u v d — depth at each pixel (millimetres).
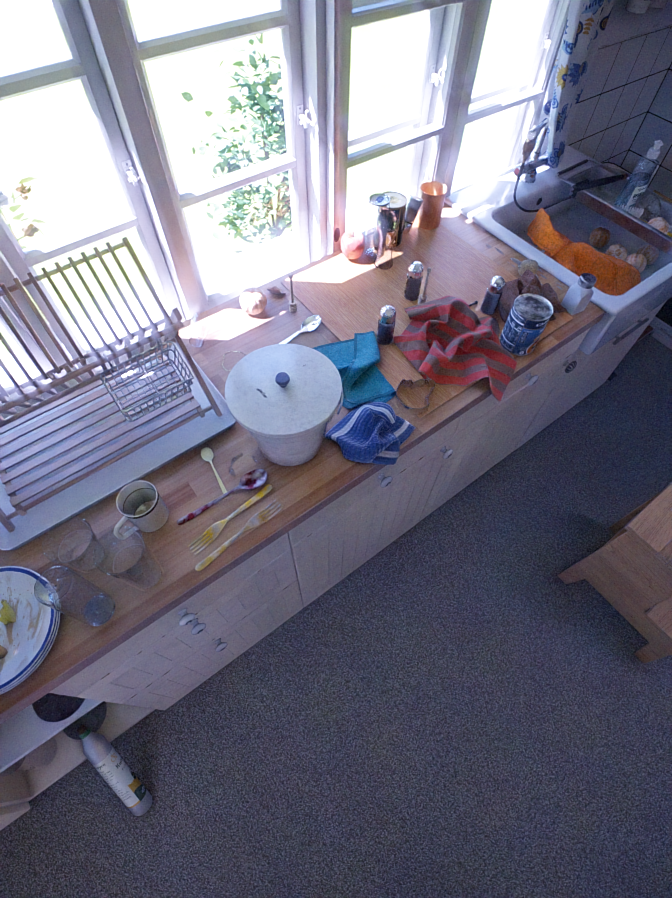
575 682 1513
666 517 1278
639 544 1289
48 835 1279
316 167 1146
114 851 1266
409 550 1739
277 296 1220
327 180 1174
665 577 1271
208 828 1299
